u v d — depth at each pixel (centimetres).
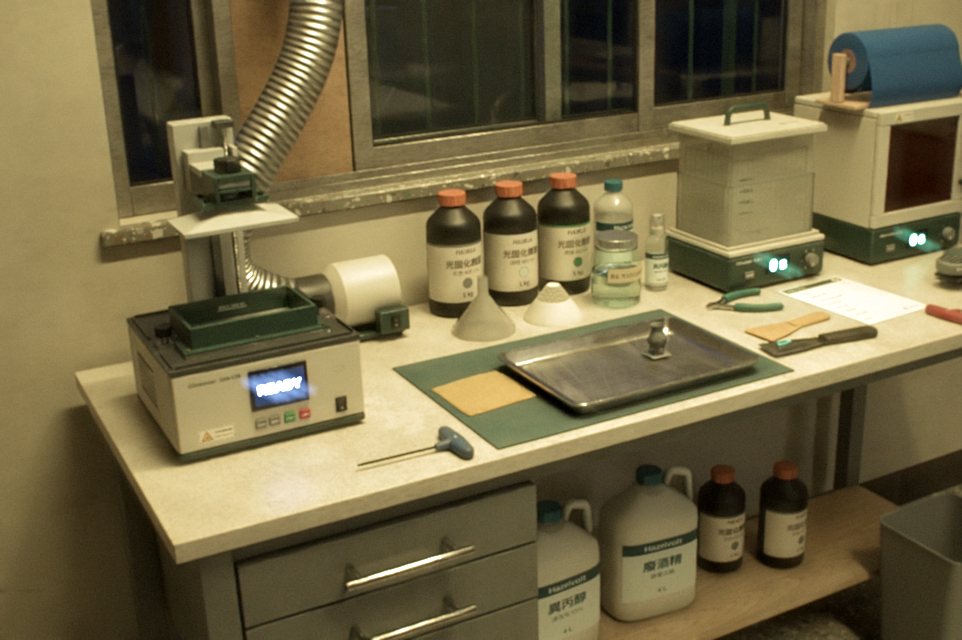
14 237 169.1
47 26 163.1
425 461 144.7
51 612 187.8
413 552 146.5
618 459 235.5
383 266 184.8
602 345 178.2
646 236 223.0
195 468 144.8
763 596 217.8
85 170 171.2
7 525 180.4
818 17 231.0
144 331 154.0
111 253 176.4
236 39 179.6
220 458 147.2
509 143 207.1
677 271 211.2
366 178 195.3
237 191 145.6
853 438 253.4
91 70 167.6
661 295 201.5
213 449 146.5
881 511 246.0
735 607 214.8
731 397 160.6
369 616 146.1
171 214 183.3
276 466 144.6
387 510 144.1
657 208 222.4
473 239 190.5
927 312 188.0
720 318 189.7
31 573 184.4
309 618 142.0
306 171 191.0
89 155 170.8
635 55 214.8
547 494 229.4
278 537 137.9
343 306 181.3
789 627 237.3
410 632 144.2
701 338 177.0
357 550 142.5
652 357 172.3
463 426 154.0
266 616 139.0
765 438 253.7
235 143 168.6
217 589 134.9
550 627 197.6
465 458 144.5
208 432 145.4
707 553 225.1
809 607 243.7
